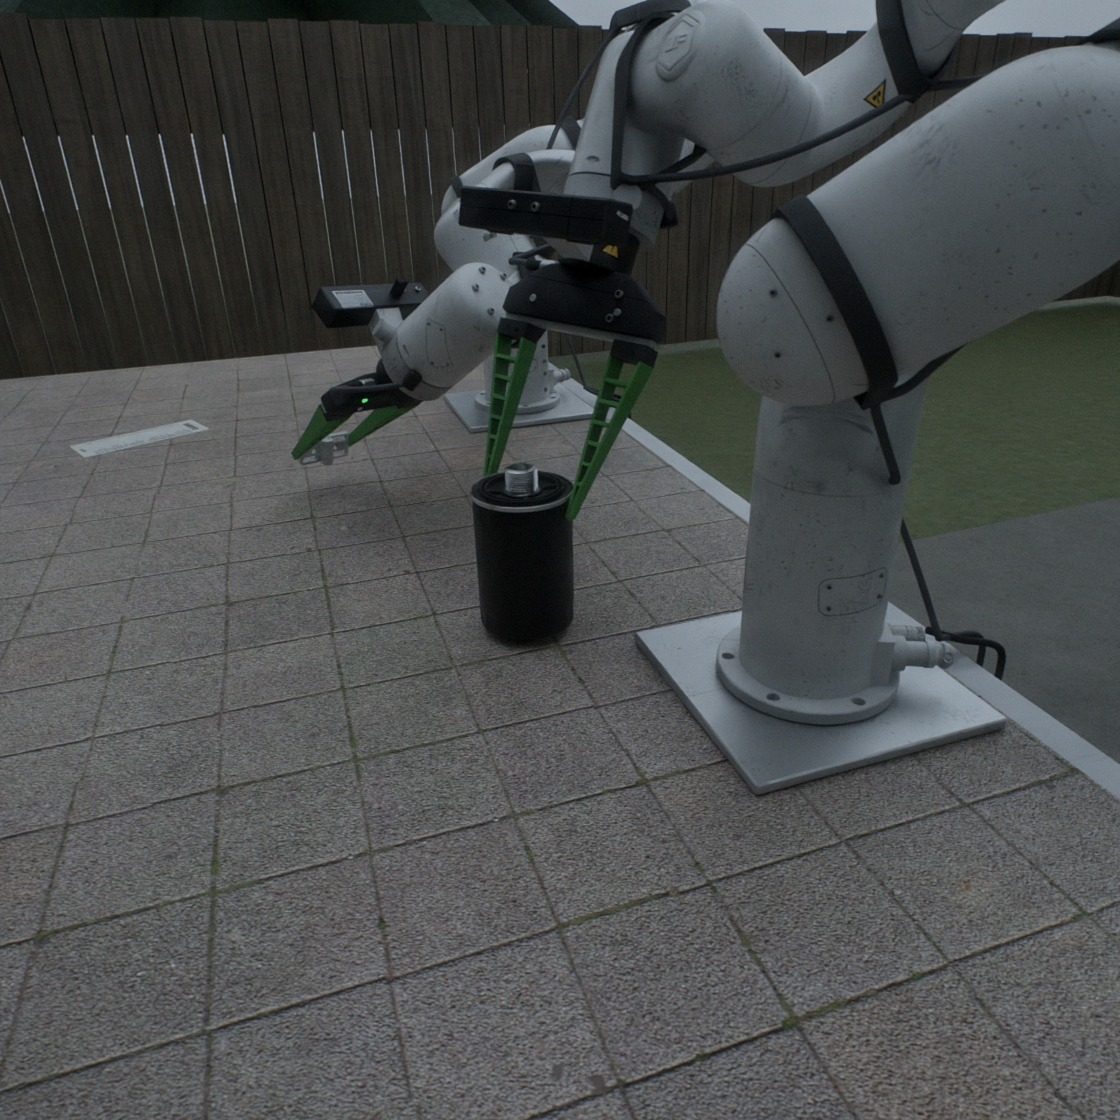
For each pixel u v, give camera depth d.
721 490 0.949
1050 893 0.434
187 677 0.632
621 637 0.668
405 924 0.426
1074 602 2.415
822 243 0.371
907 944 0.409
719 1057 0.361
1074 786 0.504
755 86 0.524
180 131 4.069
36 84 3.808
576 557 0.798
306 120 4.236
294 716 0.585
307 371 1.493
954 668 0.623
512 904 0.436
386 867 0.460
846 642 0.539
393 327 0.782
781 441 0.503
